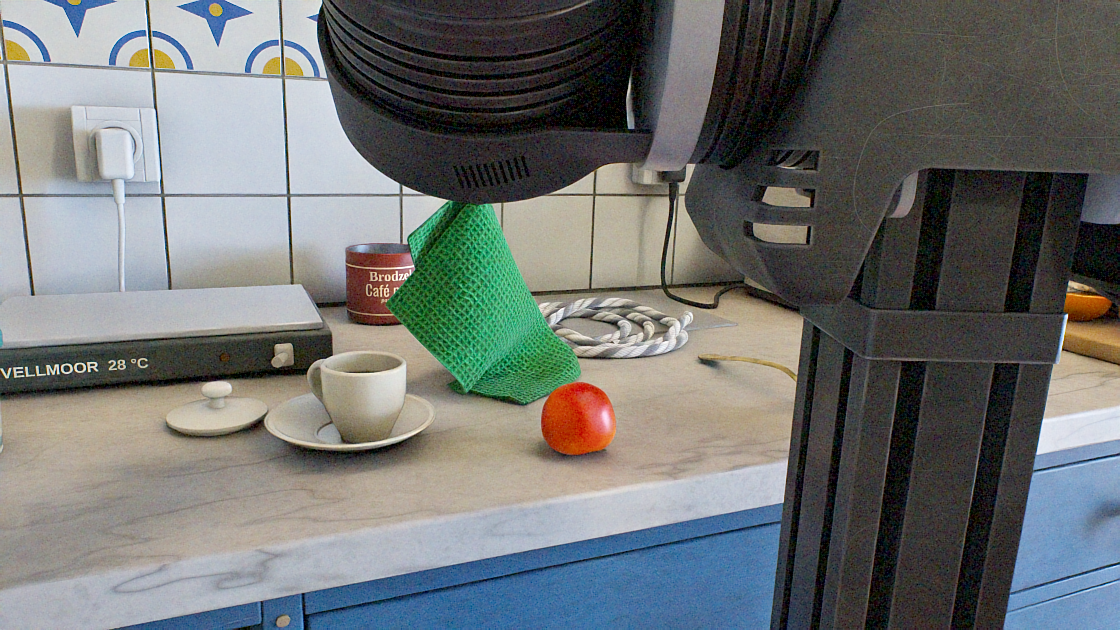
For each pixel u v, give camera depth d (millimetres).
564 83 225
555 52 214
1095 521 808
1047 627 817
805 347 306
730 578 626
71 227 898
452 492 520
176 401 667
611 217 1164
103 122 857
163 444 580
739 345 906
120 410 643
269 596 454
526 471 555
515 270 720
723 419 670
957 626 284
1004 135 210
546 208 1121
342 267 1027
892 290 245
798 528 308
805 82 212
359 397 556
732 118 227
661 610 606
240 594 447
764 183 220
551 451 591
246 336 719
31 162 869
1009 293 256
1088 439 730
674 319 955
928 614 272
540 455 583
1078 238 300
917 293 255
